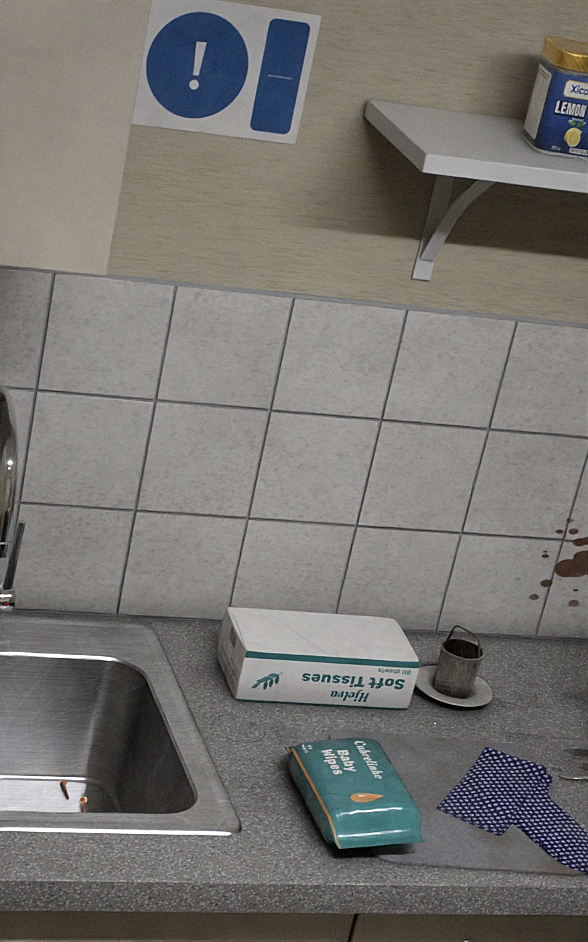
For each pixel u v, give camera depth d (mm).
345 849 2376
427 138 2380
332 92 2488
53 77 2094
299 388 2663
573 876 2419
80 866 2245
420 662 2819
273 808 2423
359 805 2357
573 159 2428
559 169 2372
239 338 2609
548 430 2785
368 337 2652
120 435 2634
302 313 2613
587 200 2641
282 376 2649
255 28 2426
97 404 2605
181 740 2513
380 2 2448
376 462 2745
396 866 2365
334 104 2496
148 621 2771
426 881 2350
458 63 2509
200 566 2757
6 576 2616
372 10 2451
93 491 2664
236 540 2751
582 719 2765
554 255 2668
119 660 2660
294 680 2630
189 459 2675
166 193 2499
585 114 2407
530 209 2628
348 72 2481
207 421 2654
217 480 2700
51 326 2539
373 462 2744
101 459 2644
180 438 2657
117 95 2119
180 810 2460
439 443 2754
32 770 2700
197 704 2602
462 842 2430
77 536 2690
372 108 2481
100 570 2723
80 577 2721
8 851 2243
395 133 2408
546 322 2708
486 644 2906
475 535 2841
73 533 2686
